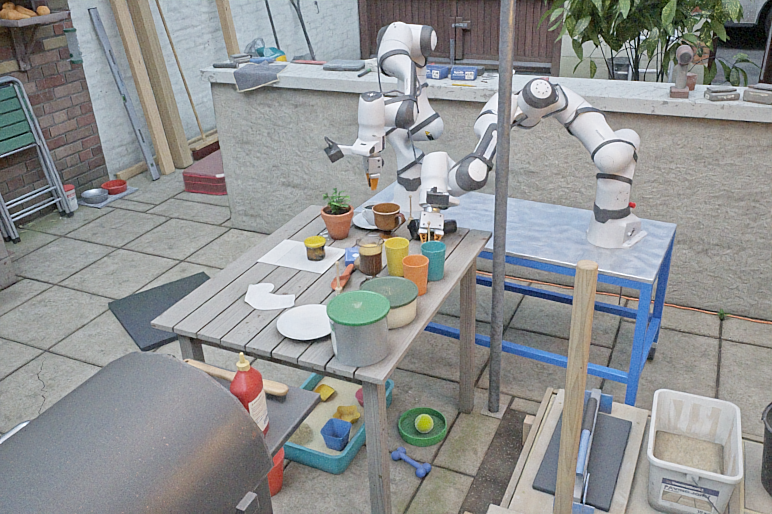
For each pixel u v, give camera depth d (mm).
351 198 3731
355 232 2350
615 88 3024
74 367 2955
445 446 2434
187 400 1180
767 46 5739
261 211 4042
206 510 1110
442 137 3351
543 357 2548
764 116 2695
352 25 7821
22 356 3047
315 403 1454
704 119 2821
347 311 1649
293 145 3743
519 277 3505
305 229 2389
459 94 3184
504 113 2063
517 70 7439
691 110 2796
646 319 2282
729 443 2055
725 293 3090
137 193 4774
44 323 3288
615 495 2001
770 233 2901
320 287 2020
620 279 2270
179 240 4058
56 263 3855
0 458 1050
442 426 2516
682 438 2160
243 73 3637
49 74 4371
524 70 7368
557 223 2625
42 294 3544
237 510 1171
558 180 3194
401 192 2773
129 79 4974
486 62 7518
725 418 2113
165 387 1188
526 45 7300
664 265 2633
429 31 2463
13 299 3510
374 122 2189
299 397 1460
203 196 4673
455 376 2789
